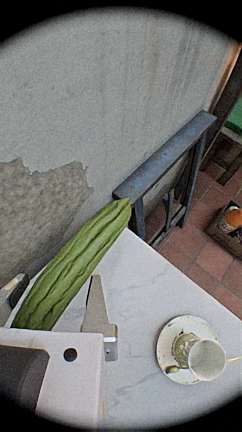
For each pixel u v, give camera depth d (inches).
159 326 12.04
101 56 7.59
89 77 7.94
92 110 9.55
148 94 12.57
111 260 13.79
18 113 6.56
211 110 30.20
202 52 14.16
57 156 9.78
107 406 9.89
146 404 10.00
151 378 10.69
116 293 12.84
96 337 3.34
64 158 10.32
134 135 14.99
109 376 10.68
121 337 11.69
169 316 12.33
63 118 8.44
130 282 13.19
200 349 11.04
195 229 47.72
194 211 49.93
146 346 11.50
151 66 10.67
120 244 14.33
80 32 6.04
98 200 17.62
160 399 10.14
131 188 19.08
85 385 2.52
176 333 11.66
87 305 4.99
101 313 4.72
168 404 9.99
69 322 11.94
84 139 10.60
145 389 10.40
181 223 45.61
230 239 42.07
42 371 2.56
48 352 3.01
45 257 16.41
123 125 12.79
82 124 9.68
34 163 8.84
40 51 5.54
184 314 12.40
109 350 4.00
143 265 13.73
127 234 14.69
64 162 10.53
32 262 15.04
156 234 37.26
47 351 3.02
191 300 12.80
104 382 3.55
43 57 5.79
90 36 6.47
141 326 12.02
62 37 5.71
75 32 5.90
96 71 7.99
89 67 7.56
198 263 44.04
